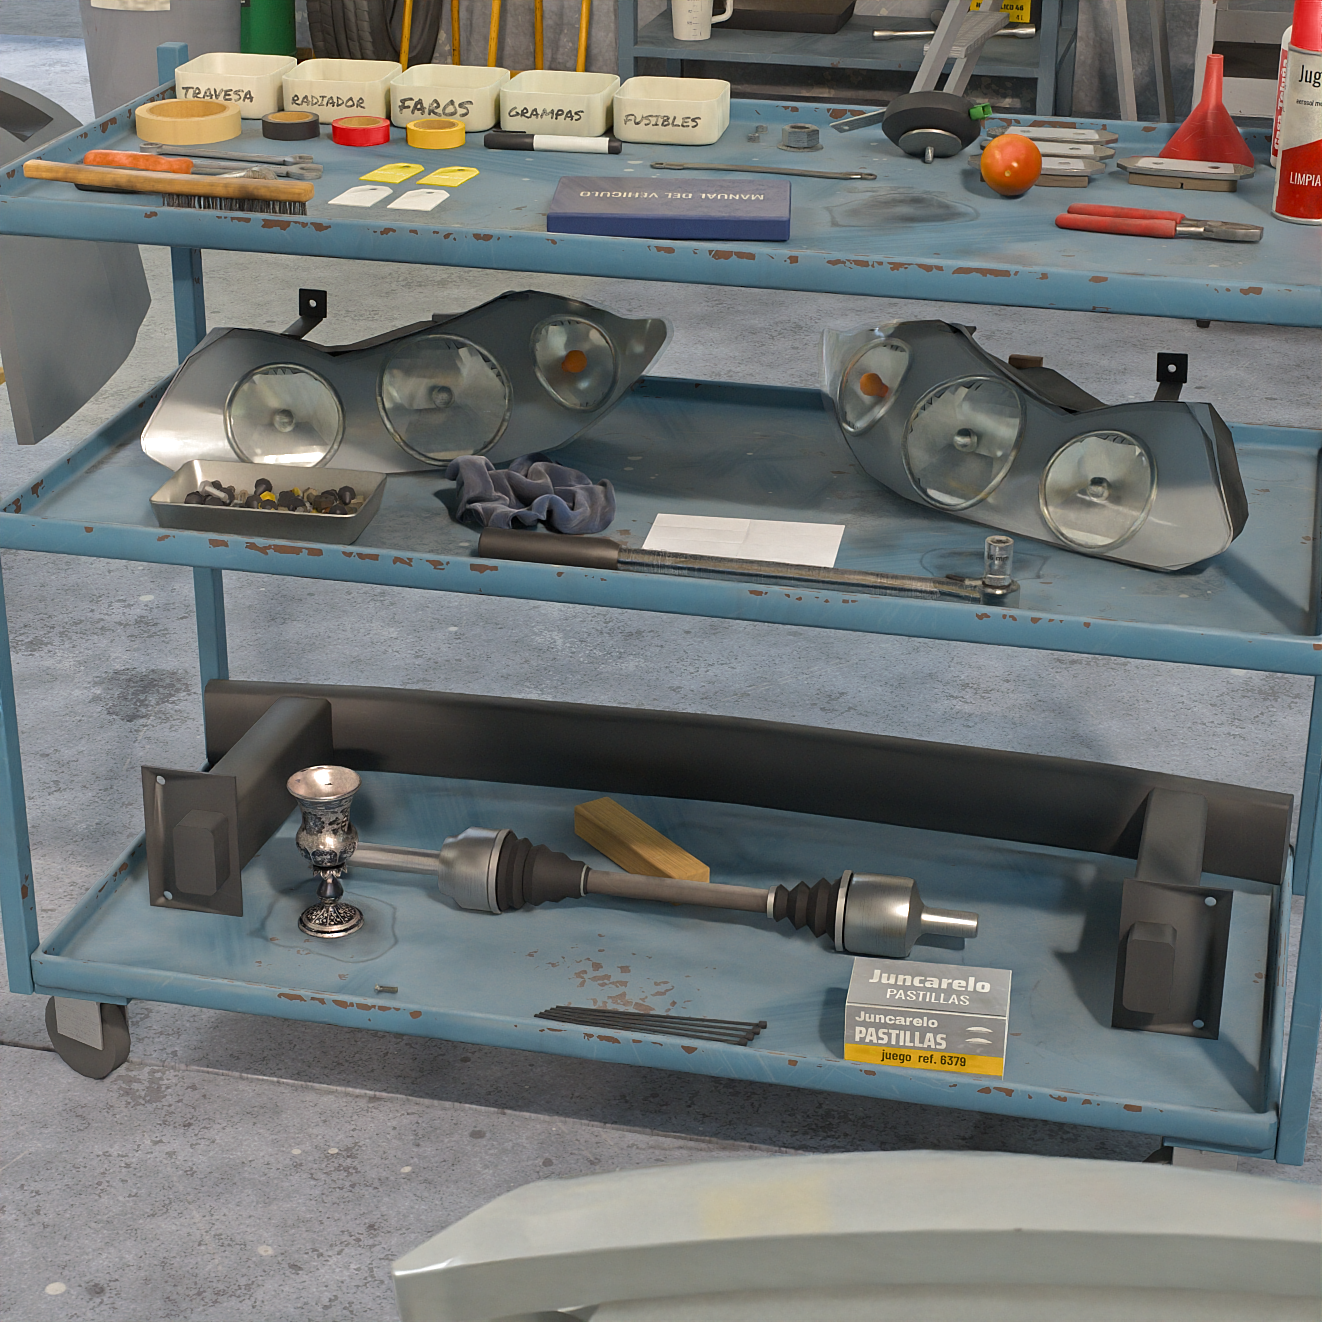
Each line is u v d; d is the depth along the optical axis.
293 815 3.037
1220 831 2.848
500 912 2.827
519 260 2.291
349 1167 2.676
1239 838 2.843
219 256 5.698
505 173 2.564
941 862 2.944
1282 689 3.725
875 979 2.581
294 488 2.569
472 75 2.795
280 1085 2.809
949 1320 0.812
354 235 2.316
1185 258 2.305
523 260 2.290
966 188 2.521
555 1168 2.676
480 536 2.449
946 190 2.514
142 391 4.878
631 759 3.017
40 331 3.691
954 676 3.759
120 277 3.912
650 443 2.770
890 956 2.747
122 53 6.344
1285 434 2.758
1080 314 5.347
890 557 2.487
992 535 2.539
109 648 3.831
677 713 3.012
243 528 2.494
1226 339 5.200
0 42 7.742
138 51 6.331
